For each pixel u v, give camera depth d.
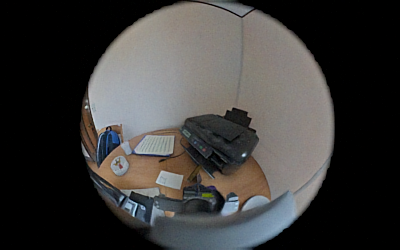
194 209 0.069
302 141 0.260
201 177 0.346
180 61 0.538
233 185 0.309
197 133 0.385
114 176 0.180
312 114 0.185
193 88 0.702
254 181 0.317
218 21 0.354
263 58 0.426
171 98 0.676
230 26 0.409
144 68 0.445
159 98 0.634
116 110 0.473
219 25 0.392
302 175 0.207
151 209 0.141
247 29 0.384
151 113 0.664
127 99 0.497
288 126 0.369
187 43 0.459
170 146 0.507
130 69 0.380
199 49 0.524
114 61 0.227
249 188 0.284
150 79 0.520
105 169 0.169
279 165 0.416
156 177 0.295
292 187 0.248
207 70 0.655
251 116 0.724
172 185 0.280
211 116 0.543
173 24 0.284
